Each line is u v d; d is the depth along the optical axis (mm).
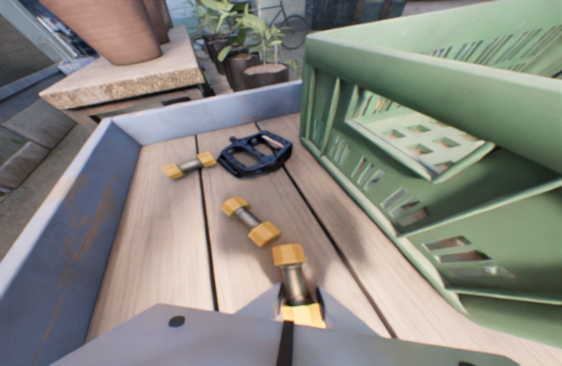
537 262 78
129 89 333
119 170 263
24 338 115
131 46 368
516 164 72
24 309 120
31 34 2168
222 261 178
